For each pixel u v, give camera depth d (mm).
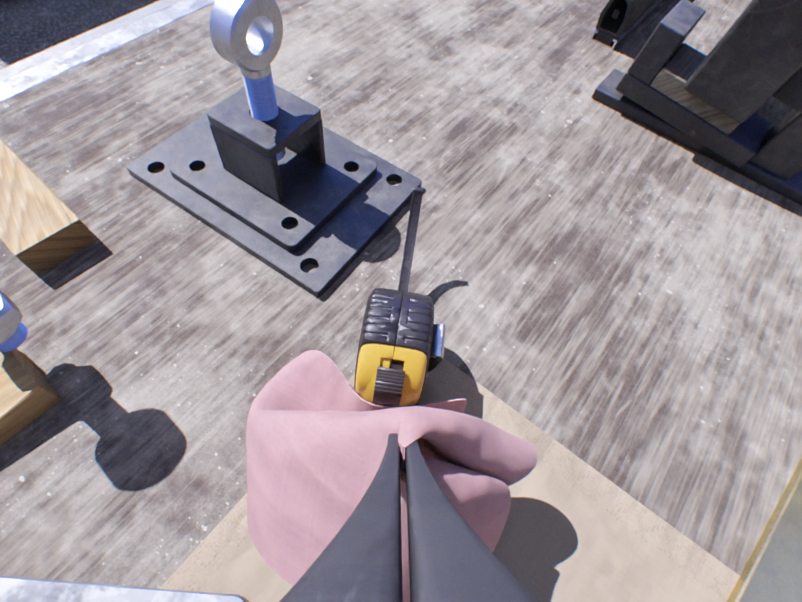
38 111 400
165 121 407
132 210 354
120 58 447
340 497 182
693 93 396
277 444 211
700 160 439
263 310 319
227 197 347
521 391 304
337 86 451
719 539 267
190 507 253
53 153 377
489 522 195
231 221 346
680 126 434
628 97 446
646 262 369
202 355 299
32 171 350
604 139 443
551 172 413
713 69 375
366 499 120
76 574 233
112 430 270
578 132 445
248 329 311
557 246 370
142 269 328
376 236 360
